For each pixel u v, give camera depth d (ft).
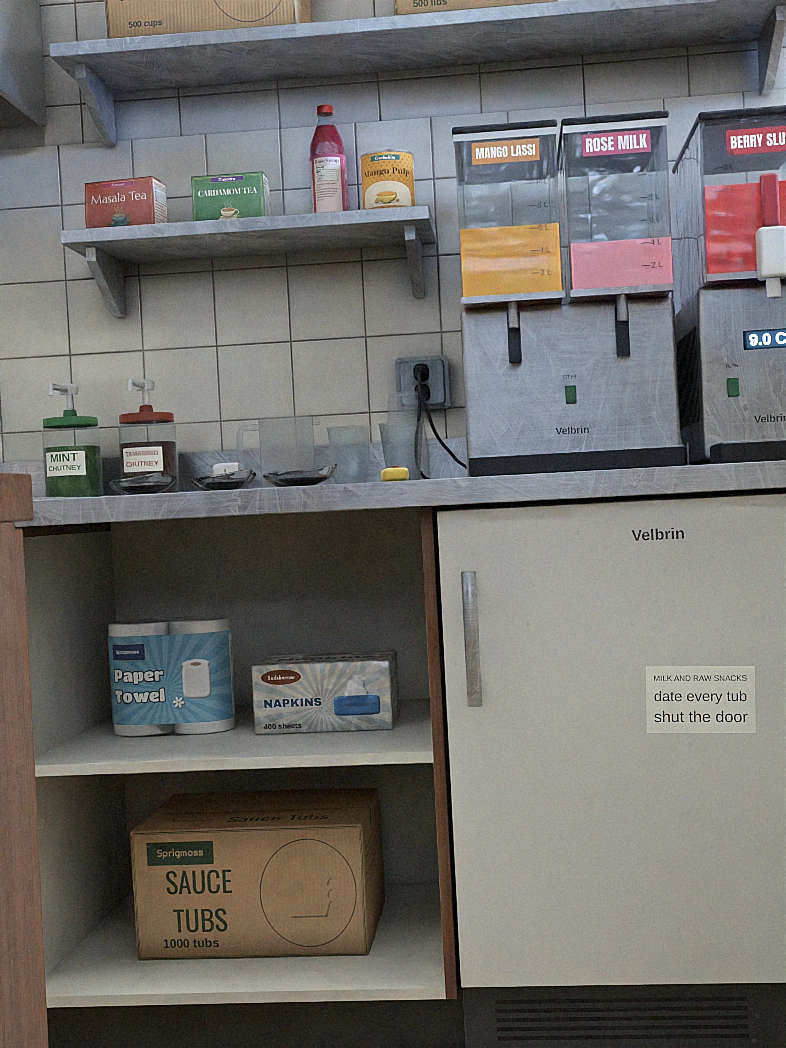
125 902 8.692
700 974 6.686
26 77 8.624
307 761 6.954
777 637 6.627
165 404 8.927
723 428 7.378
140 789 8.943
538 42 8.355
